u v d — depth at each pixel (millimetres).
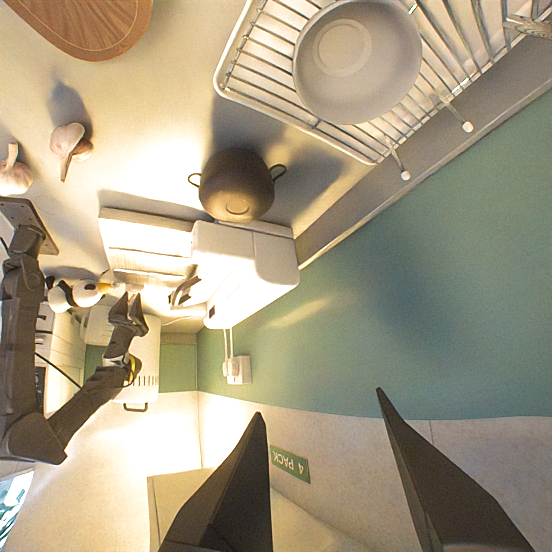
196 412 1320
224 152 260
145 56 170
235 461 99
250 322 741
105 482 904
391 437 94
